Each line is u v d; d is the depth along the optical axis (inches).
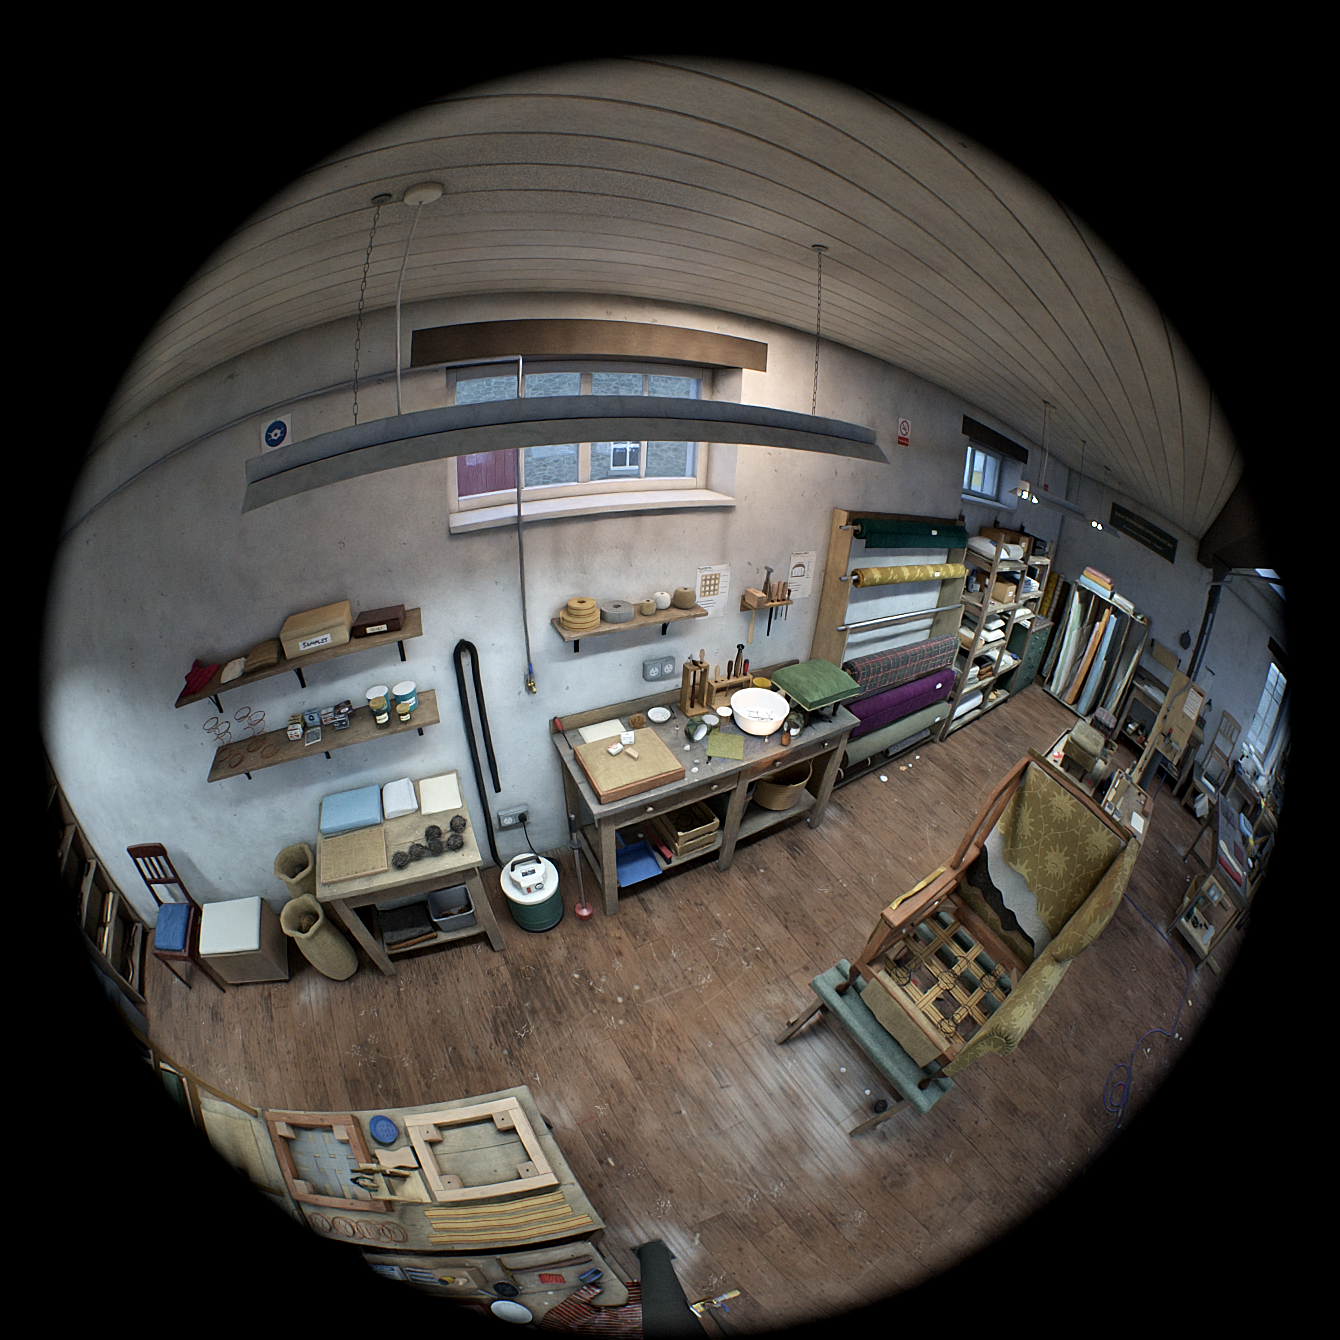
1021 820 58.27
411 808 82.22
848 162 13.64
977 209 12.87
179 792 59.58
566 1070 71.04
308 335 41.23
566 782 106.83
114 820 47.06
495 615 83.46
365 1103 53.68
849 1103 63.54
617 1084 69.52
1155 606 140.09
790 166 16.32
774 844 123.26
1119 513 147.25
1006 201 9.55
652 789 89.01
